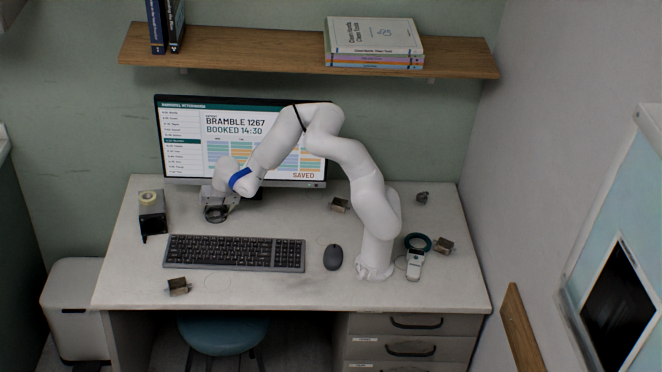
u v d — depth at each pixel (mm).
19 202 2379
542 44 1720
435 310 2001
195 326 2178
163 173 2163
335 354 2501
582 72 1490
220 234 2166
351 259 2119
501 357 1965
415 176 2438
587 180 1448
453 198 2386
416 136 2318
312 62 1891
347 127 2281
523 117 1830
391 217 1811
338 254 2085
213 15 1997
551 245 1623
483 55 1985
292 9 1994
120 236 2131
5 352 2317
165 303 1937
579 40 1512
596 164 1410
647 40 1242
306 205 2303
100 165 2349
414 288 2044
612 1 1376
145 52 1865
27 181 2384
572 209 1515
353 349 2155
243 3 1976
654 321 1077
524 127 1820
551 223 1626
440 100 2225
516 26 1914
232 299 1963
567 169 1546
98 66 2096
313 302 1974
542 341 1670
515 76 1904
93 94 2161
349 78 2155
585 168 1458
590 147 1439
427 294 2029
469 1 2002
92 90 2151
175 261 2045
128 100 2179
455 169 2423
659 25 1207
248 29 2014
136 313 2375
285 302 1967
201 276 2023
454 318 2069
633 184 1148
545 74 1692
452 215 2315
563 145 1571
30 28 2010
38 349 2620
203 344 2132
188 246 2084
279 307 1965
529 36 1811
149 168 2366
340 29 1921
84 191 2424
